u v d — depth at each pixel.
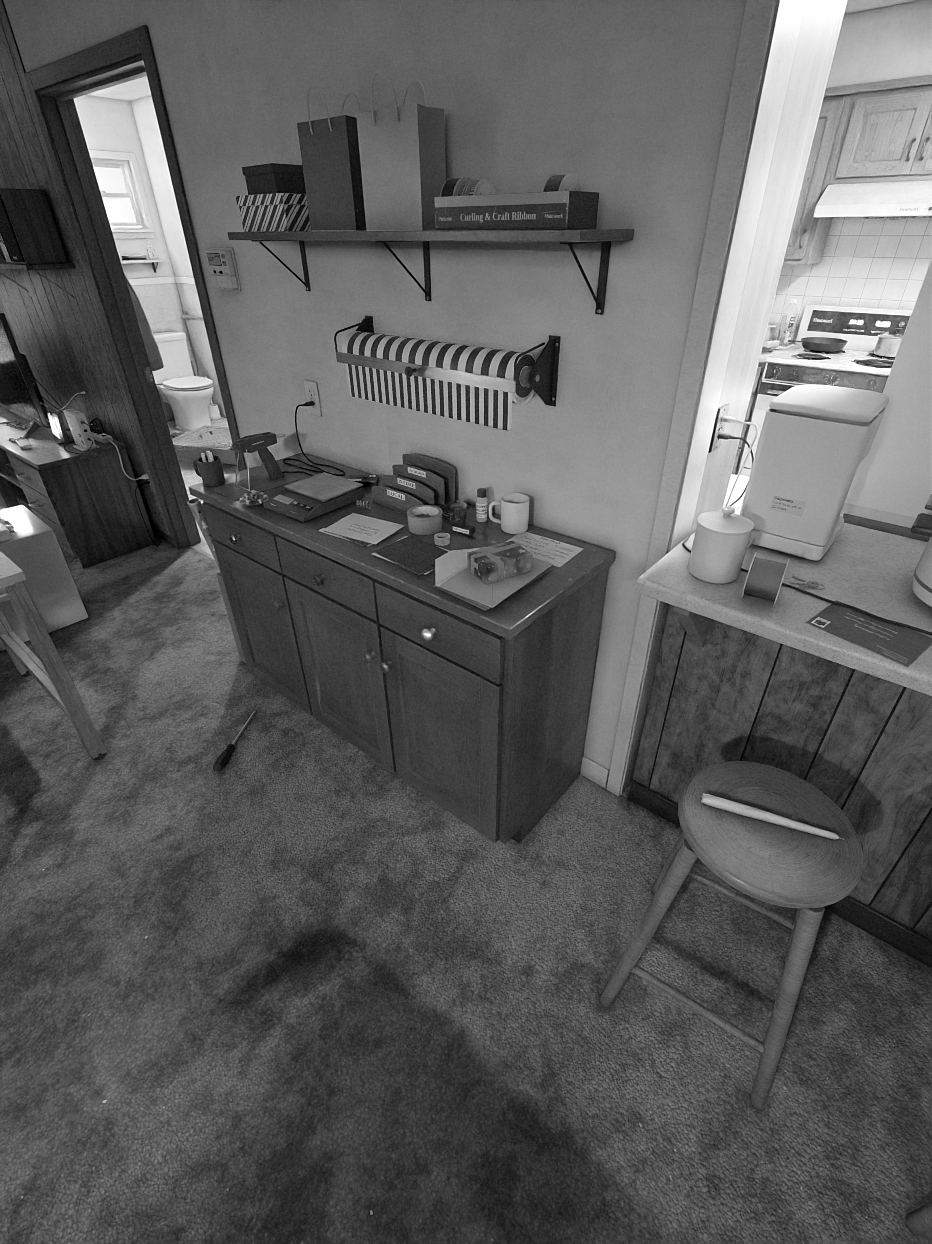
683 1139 1.214
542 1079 1.301
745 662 1.467
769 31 0.938
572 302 1.340
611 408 1.390
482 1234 1.101
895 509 1.586
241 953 1.533
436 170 1.329
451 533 1.638
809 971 1.485
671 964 1.501
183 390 5.220
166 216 5.116
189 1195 1.149
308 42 1.485
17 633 2.663
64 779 2.025
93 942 1.560
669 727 1.712
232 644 2.678
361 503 1.802
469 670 1.435
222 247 2.047
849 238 3.544
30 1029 1.391
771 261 1.432
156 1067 1.325
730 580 1.283
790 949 1.072
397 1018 1.404
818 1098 1.269
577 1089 1.286
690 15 0.996
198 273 2.180
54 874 1.725
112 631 2.774
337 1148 1.206
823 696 1.376
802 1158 1.187
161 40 1.807
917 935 1.477
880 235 3.451
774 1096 1.272
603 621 1.682
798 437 1.268
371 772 2.039
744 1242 1.090
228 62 1.676
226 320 2.216
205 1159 1.193
